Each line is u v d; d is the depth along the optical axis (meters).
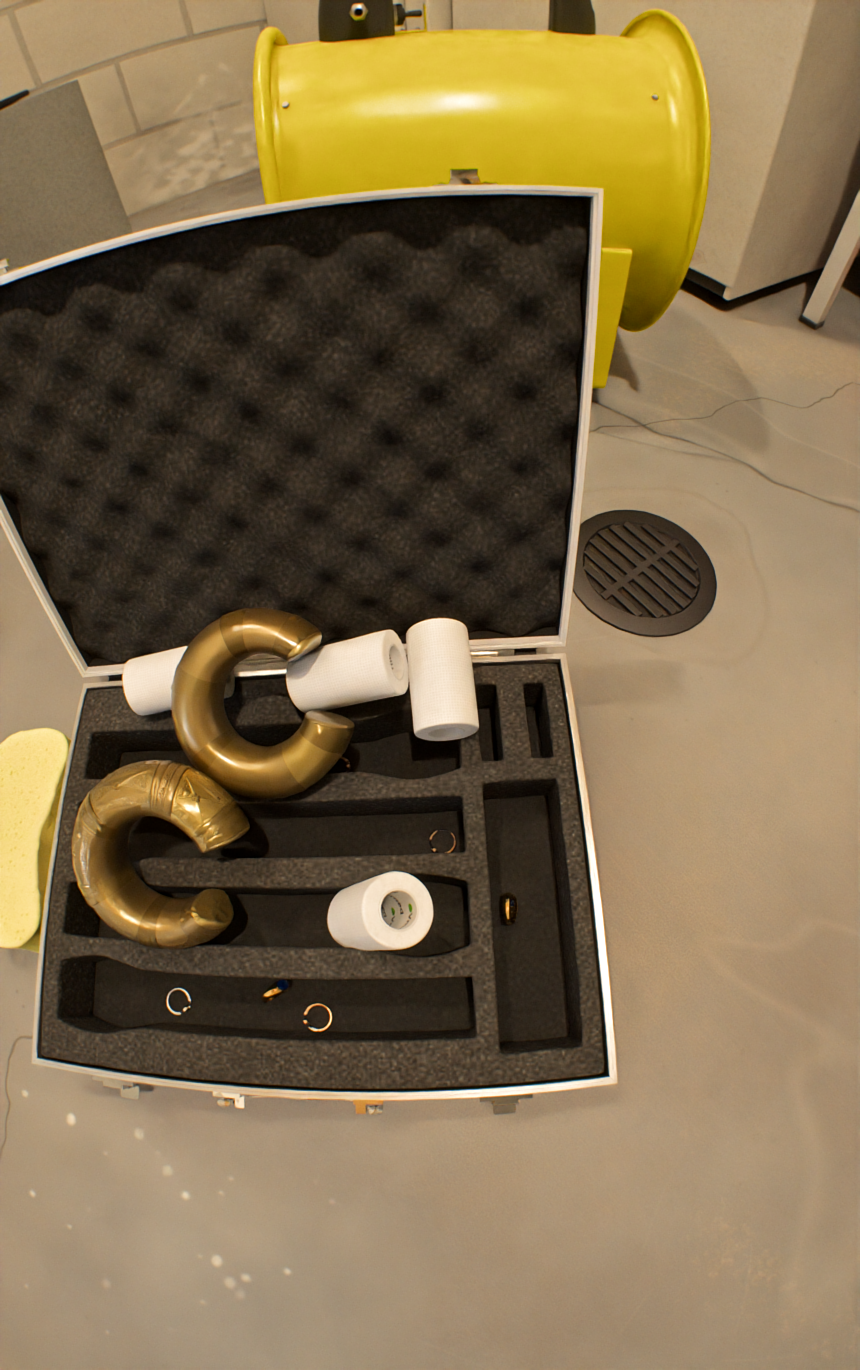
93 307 0.249
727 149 0.549
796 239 0.694
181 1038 0.315
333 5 0.312
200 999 0.367
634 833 0.420
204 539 0.361
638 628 0.495
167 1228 0.297
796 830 0.412
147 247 0.234
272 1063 0.309
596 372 0.591
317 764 0.351
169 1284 0.276
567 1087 0.298
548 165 0.389
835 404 0.654
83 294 0.243
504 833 0.415
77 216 0.764
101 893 0.311
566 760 0.390
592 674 0.481
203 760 0.343
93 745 0.411
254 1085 0.309
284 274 0.252
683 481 0.581
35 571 0.363
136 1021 0.359
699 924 0.387
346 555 0.382
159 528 0.354
